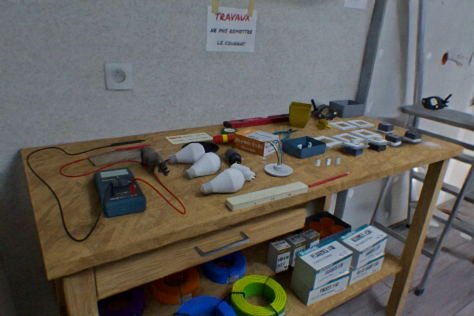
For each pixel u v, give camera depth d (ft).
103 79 3.547
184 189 2.777
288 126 4.616
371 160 3.637
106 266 2.162
